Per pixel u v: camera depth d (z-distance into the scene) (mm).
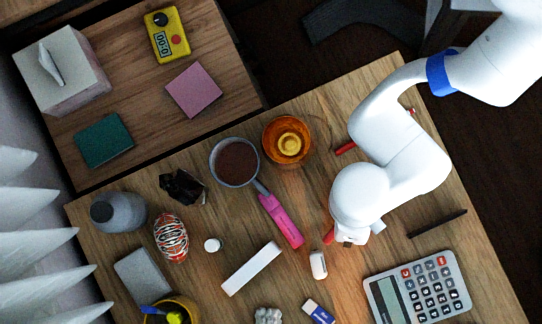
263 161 1675
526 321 1638
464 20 1780
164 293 1653
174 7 1804
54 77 1715
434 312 1632
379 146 1252
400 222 1658
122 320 1676
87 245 1686
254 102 1812
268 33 2442
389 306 1639
